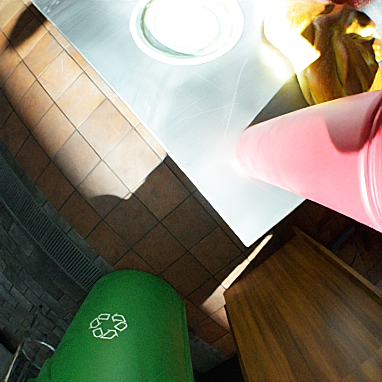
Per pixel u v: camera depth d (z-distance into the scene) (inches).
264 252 47.12
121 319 28.75
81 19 4.80
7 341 45.62
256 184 8.27
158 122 6.96
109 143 34.92
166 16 5.23
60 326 46.10
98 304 31.49
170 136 7.20
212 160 7.72
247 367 29.57
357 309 24.89
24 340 32.60
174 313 38.50
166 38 5.58
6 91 25.67
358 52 5.07
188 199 40.83
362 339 21.34
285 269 41.22
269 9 5.78
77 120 32.18
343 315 25.82
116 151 35.65
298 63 6.08
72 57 27.38
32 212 35.90
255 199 8.46
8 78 24.67
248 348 32.46
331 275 32.43
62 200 36.55
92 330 25.47
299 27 5.00
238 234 8.86
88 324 26.71
